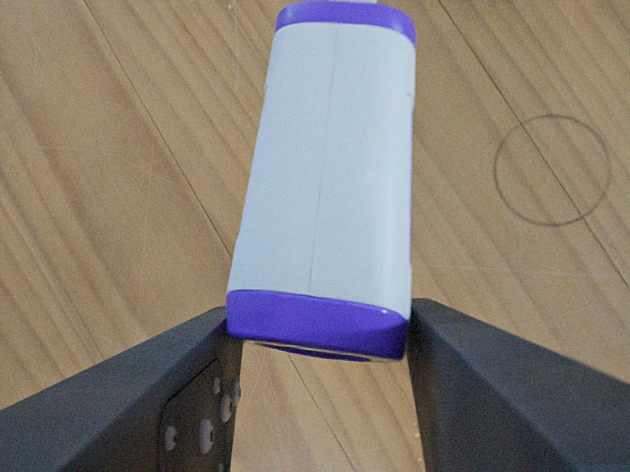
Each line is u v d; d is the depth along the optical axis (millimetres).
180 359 82
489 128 235
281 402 245
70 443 50
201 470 91
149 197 258
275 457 244
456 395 80
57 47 268
